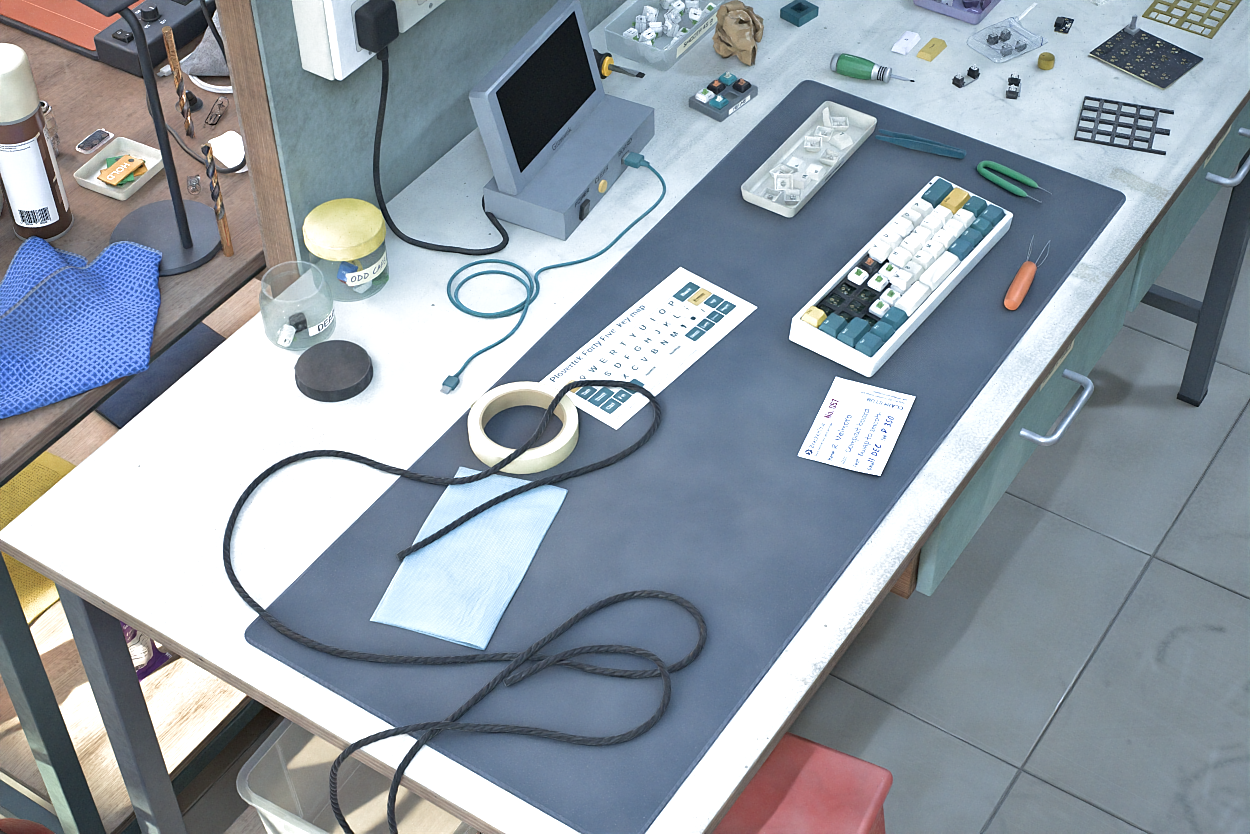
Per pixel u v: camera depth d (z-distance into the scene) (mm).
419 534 1599
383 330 1784
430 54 1888
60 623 2287
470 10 1918
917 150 1960
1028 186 1916
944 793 2301
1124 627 2475
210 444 1683
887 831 2265
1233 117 2012
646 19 2128
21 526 1618
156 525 1616
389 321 1792
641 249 1856
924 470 1649
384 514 1617
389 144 1889
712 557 1579
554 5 1907
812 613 1540
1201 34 2101
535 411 1702
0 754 2155
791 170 1927
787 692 1485
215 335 2609
